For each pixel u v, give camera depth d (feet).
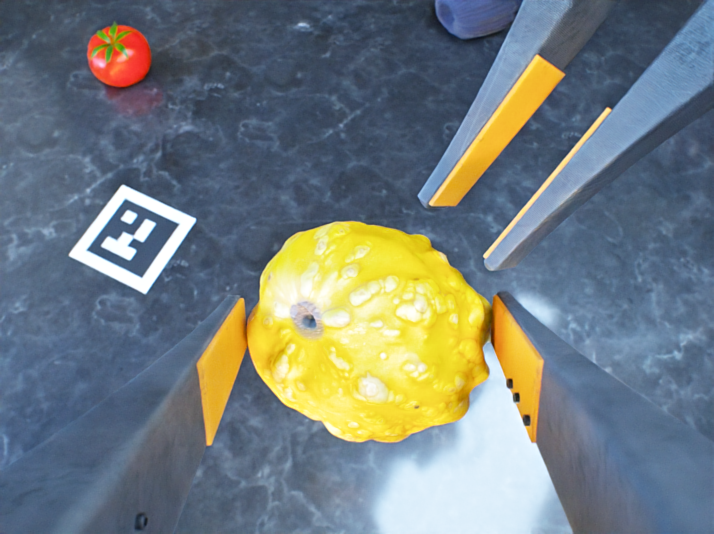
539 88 0.473
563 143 1.821
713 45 0.362
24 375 1.473
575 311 1.586
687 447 0.284
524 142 1.819
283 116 1.836
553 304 1.593
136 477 0.296
